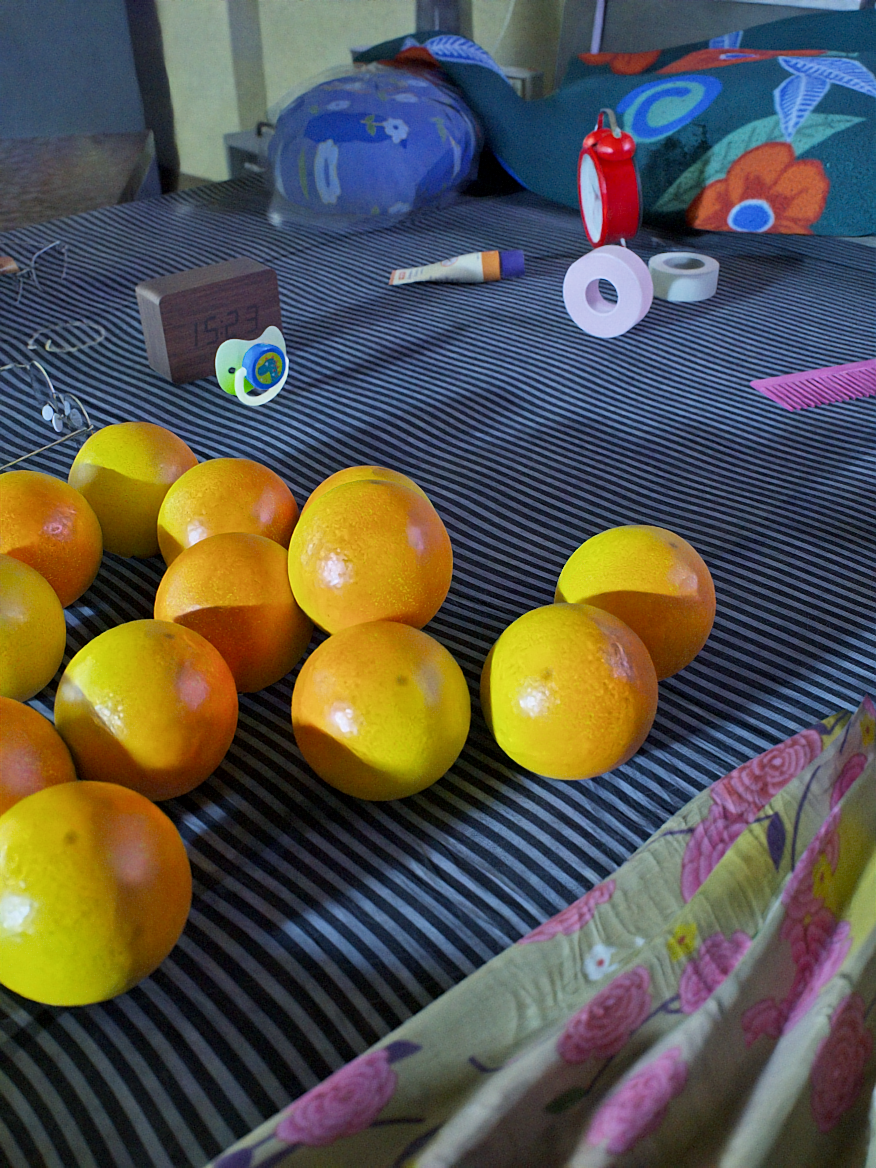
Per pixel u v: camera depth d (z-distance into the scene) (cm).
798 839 37.0
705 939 33.7
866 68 106.3
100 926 33.0
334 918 39.6
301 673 42.9
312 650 53.0
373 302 93.8
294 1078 34.4
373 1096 30.0
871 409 74.4
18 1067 34.8
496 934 38.9
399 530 44.4
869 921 33.0
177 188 300.6
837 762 38.4
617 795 44.5
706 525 62.0
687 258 95.3
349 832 43.1
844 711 41.6
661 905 35.8
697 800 37.5
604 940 34.6
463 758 46.5
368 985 37.2
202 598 46.0
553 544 60.6
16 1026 36.1
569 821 43.4
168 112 290.0
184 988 37.2
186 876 36.2
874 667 51.1
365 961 38.0
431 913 39.7
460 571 58.5
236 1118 33.3
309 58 252.9
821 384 77.6
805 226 96.9
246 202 122.0
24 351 86.1
